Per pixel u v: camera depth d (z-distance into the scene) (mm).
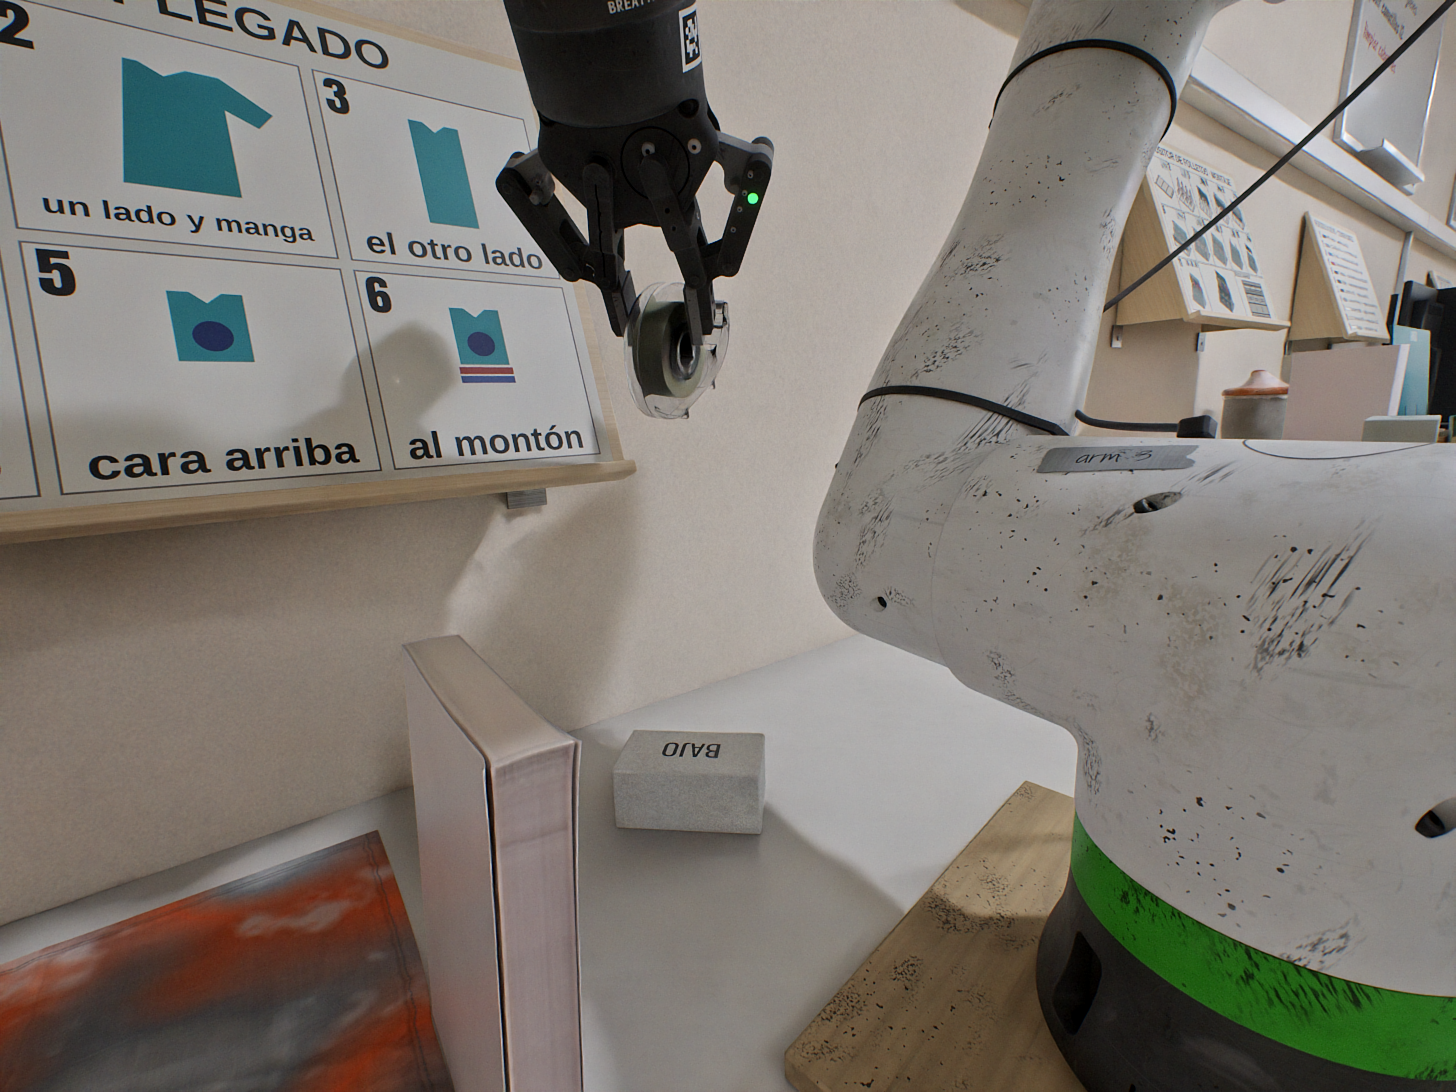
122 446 309
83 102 328
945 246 393
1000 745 542
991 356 339
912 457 342
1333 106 1575
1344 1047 202
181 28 359
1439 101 2179
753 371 659
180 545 411
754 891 389
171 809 428
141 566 402
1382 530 184
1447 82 2203
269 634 446
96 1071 296
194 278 339
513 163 312
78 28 333
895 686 659
